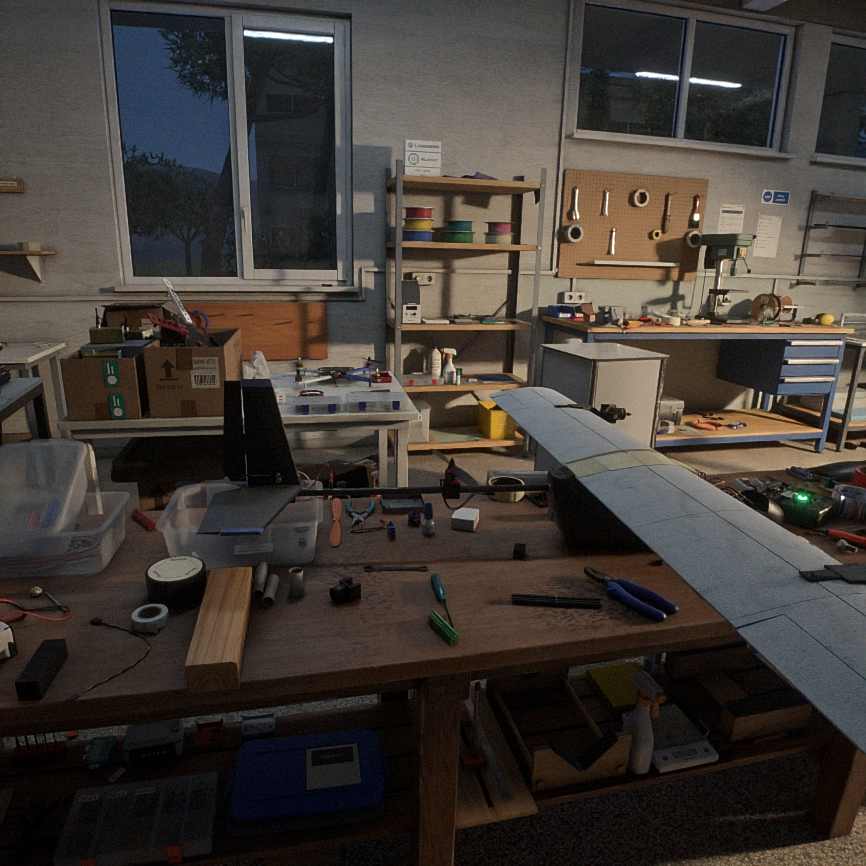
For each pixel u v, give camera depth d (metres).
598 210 4.133
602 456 1.282
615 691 1.524
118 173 3.514
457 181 3.493
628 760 1.309
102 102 3.331
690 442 4.045
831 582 0.739
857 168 4.515
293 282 3.915
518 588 1.098
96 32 3.228
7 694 0.794
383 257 3.925
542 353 3.139
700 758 1.317
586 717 1.426
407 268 3.964
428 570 1.153
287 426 2.125
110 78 3.367
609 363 2.681
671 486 1.085
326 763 1.282
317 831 1.153
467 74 3.720
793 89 4.244
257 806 1.175
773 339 4.098
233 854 1.100
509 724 1.403
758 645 0.653
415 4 3.543
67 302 3.581
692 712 1.455
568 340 3.107
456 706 1.014
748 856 1.352
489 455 4.125
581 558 1.212
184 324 2.175
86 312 3.621
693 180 4.225
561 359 2.886
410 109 3.706
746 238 3.964
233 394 1.113
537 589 1.096
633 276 4.330
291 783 1.231
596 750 1.265
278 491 1.134
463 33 3.647
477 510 1.365
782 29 4.153
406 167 3.546
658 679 1.605
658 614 1.000
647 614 1.012
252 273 3.823
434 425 4.335
